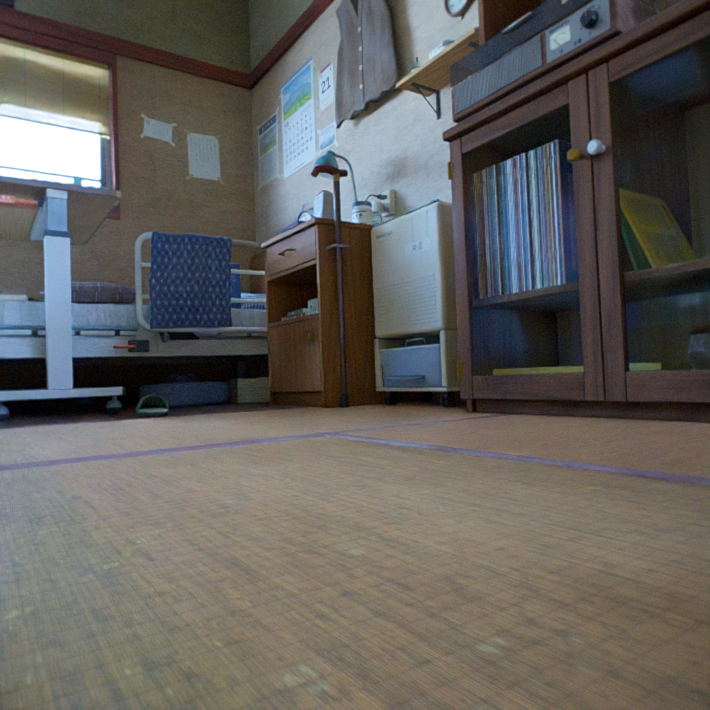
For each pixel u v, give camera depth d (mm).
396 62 2176
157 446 929
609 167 1075
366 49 2308
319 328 1860
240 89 3374
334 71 2637
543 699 179
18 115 2752
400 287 1755
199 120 3224
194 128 3205
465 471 588
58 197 1866
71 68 2879
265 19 3241
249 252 3349
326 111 2699
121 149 2980
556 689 184
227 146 3309
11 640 235
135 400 2940
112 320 2063
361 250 1957
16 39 2735
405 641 221
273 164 3172
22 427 1490
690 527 358
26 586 298
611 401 1111
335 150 2636
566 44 1134
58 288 1850
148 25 3093
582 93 1121
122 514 454
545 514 404
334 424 1230
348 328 1910
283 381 2078
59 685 198
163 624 245
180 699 187
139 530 403
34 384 2703
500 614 242
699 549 316
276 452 796
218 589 283
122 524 422
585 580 276
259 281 3175
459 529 374
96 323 2035
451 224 1634
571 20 1124
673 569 287
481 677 193
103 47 2937
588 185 1112
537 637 220
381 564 311
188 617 251
